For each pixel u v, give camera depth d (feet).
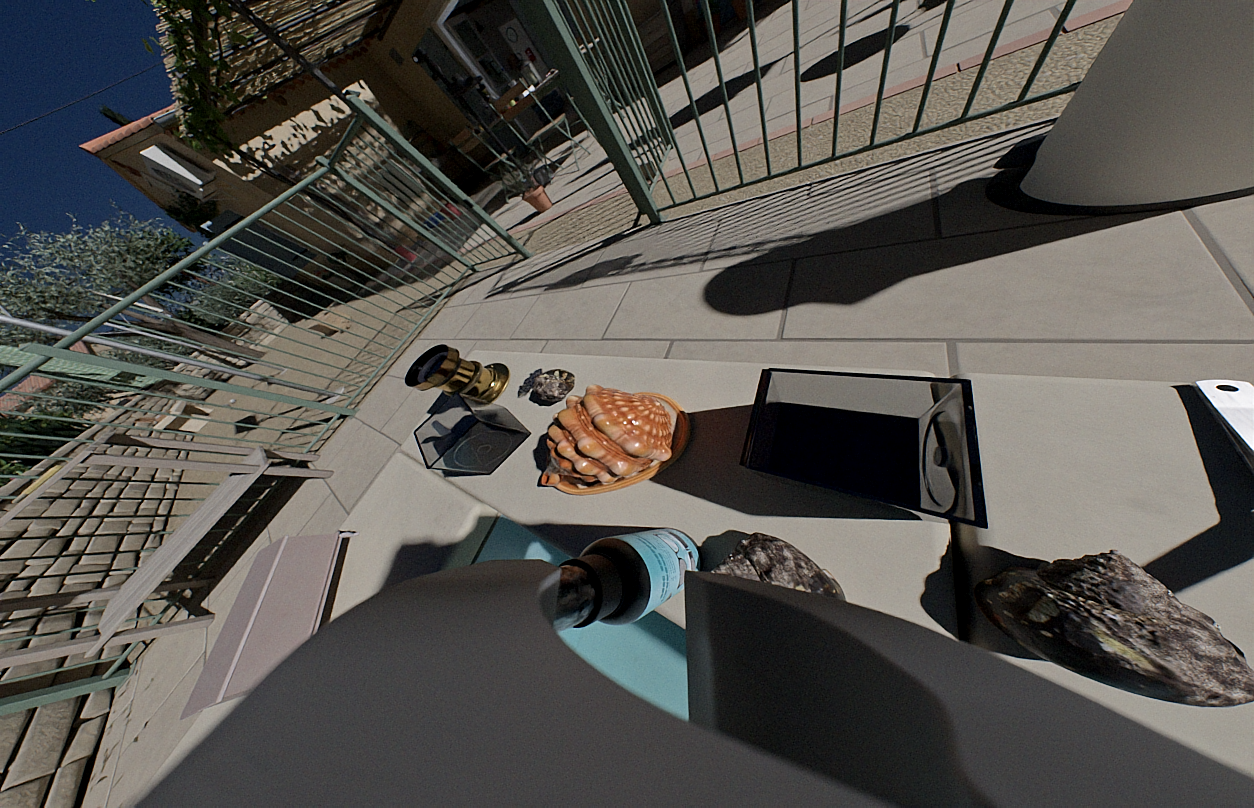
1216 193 1.708
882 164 3.213
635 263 4.488
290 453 5.611
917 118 2.819
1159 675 0.300
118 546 7.351
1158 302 1.610
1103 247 1.865
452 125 19.436
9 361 5.619
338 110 15.879
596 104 3.415
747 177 4.398
